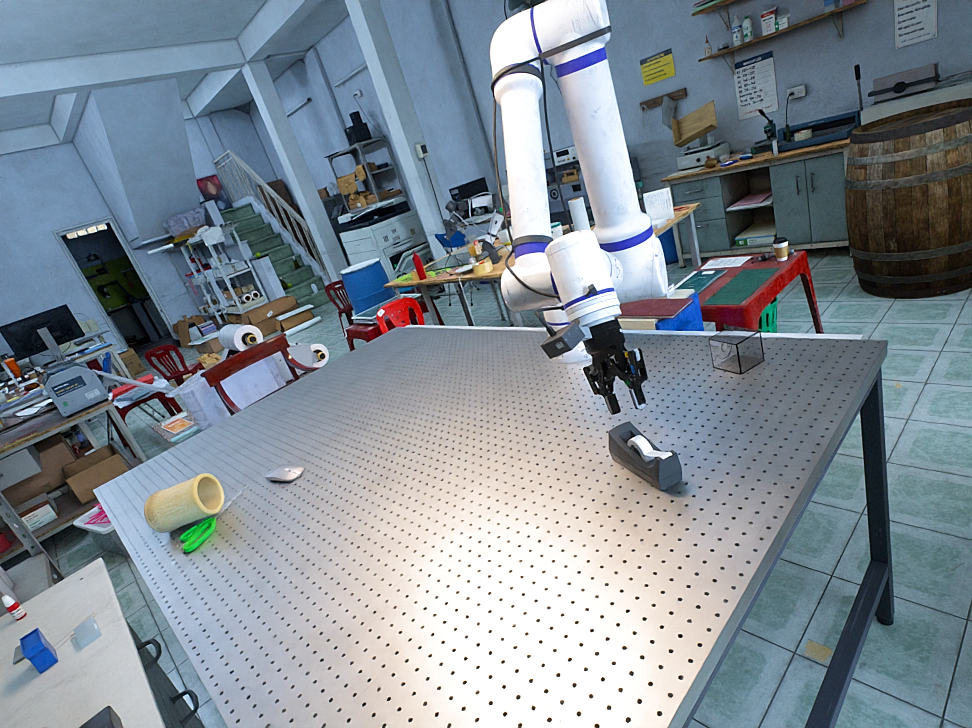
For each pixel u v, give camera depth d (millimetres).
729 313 2373
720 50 4116
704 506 867
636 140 5082
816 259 3936
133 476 1793
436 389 1676
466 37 5907
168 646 2219
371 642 821
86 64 6308
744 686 1388
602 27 1147
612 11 4699
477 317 5275
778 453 929
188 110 9506
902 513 1721
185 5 5867
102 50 6318
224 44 7246
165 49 6810
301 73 8412
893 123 2989
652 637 686
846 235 3741
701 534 819
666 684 627
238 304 8208
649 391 1259
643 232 1355
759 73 4142
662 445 1051
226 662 877
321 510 1221
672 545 814
